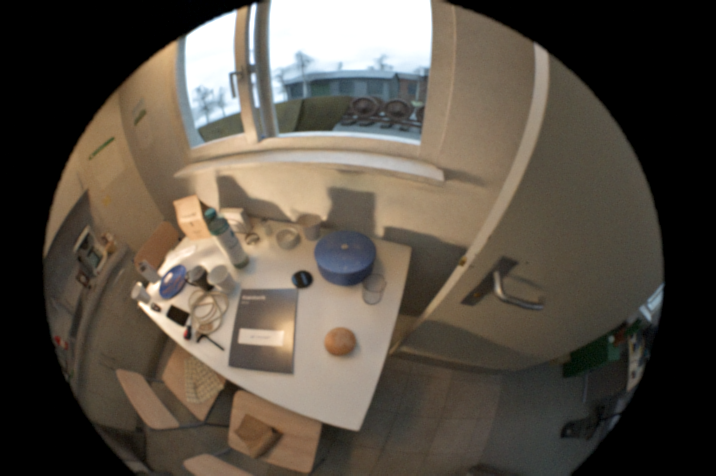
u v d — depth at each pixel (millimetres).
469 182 498
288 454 502
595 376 603
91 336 330
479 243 319
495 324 495
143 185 897
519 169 179
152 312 574
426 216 668
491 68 155
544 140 114
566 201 156
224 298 632
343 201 723
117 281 622
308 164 523
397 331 1316
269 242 805
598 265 179
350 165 496
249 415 600
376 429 906
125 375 347
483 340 611
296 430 584
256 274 706
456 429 848
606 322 243
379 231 802
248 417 587
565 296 289
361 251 654
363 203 706
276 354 519
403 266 729
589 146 63
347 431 900
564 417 584
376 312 621
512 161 373
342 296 655
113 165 455
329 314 616
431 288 1023
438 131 425
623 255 110
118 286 633
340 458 769
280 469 669
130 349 696
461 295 439
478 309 462
